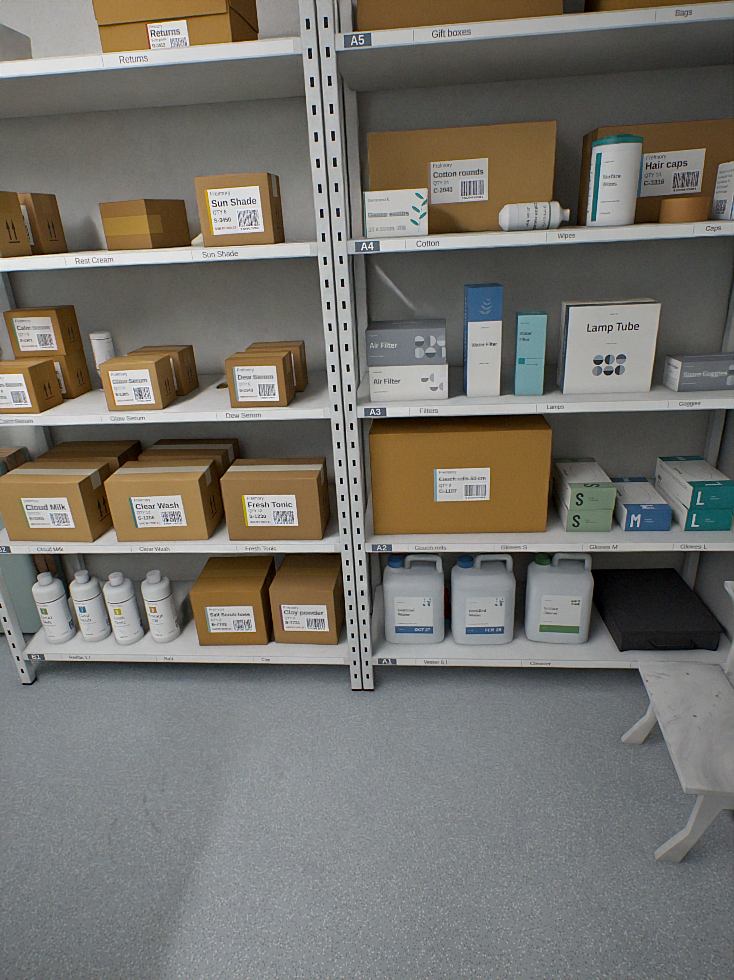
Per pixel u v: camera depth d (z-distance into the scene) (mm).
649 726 1645
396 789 1580
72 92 1494
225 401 1674
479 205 1573
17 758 1738
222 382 1889
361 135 1715
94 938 1279
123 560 2339
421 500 1702
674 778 1569
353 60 1342
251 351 1686
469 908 1297
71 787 1636
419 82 1586
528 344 1525
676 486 1727
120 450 1966
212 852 1444
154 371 1586
